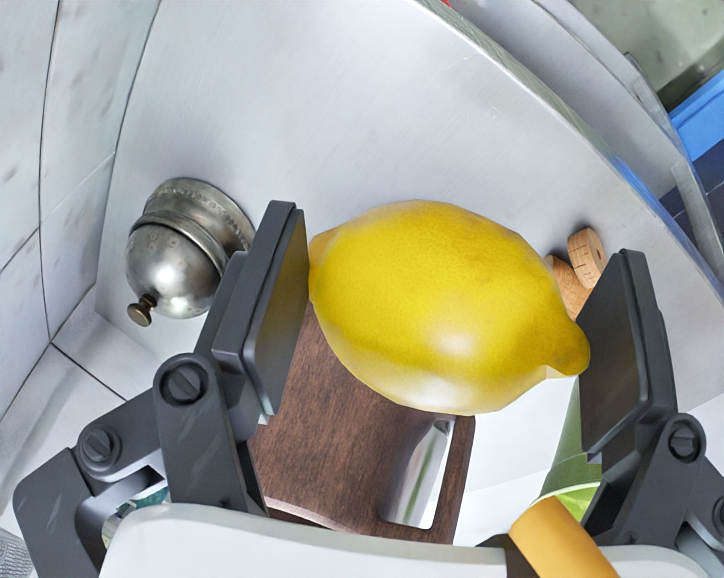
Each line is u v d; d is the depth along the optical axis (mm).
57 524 66
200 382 80
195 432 74
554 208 259
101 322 560
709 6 632
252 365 85
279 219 100
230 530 58
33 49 184
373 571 55
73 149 313
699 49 695
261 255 94
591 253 239
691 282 256
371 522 228
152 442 77
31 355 452
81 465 73
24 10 159
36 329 434
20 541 288
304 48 237
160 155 320
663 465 69
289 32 232
